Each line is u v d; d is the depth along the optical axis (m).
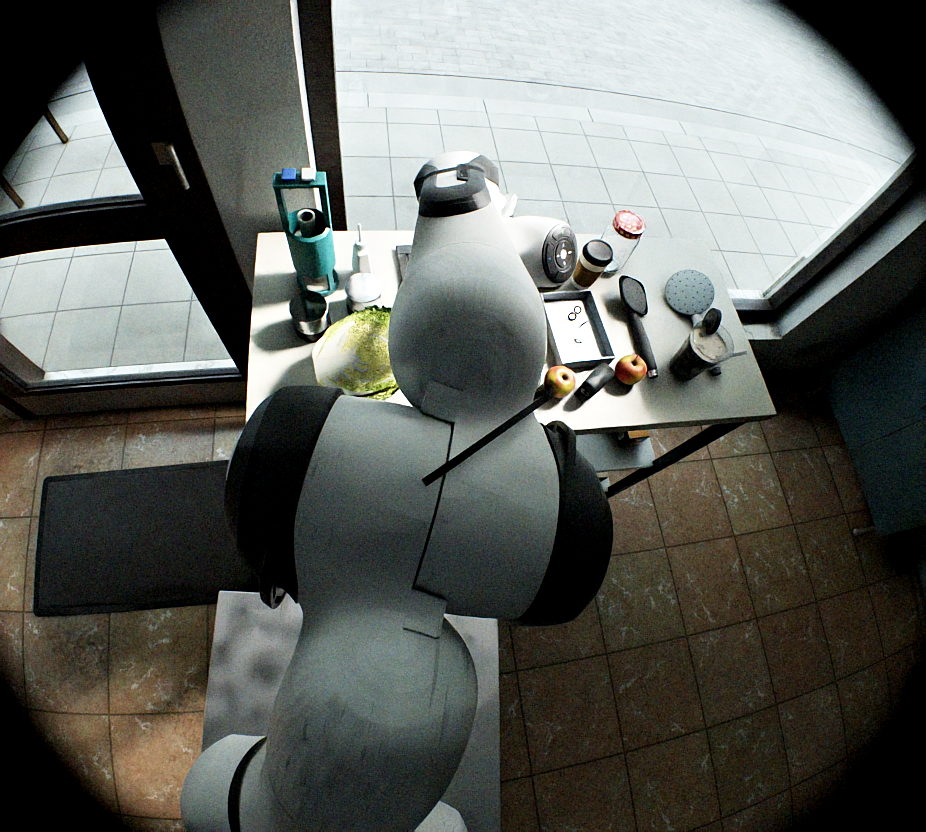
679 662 1.613
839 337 1.868
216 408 1.709
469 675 0.215
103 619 1.378
